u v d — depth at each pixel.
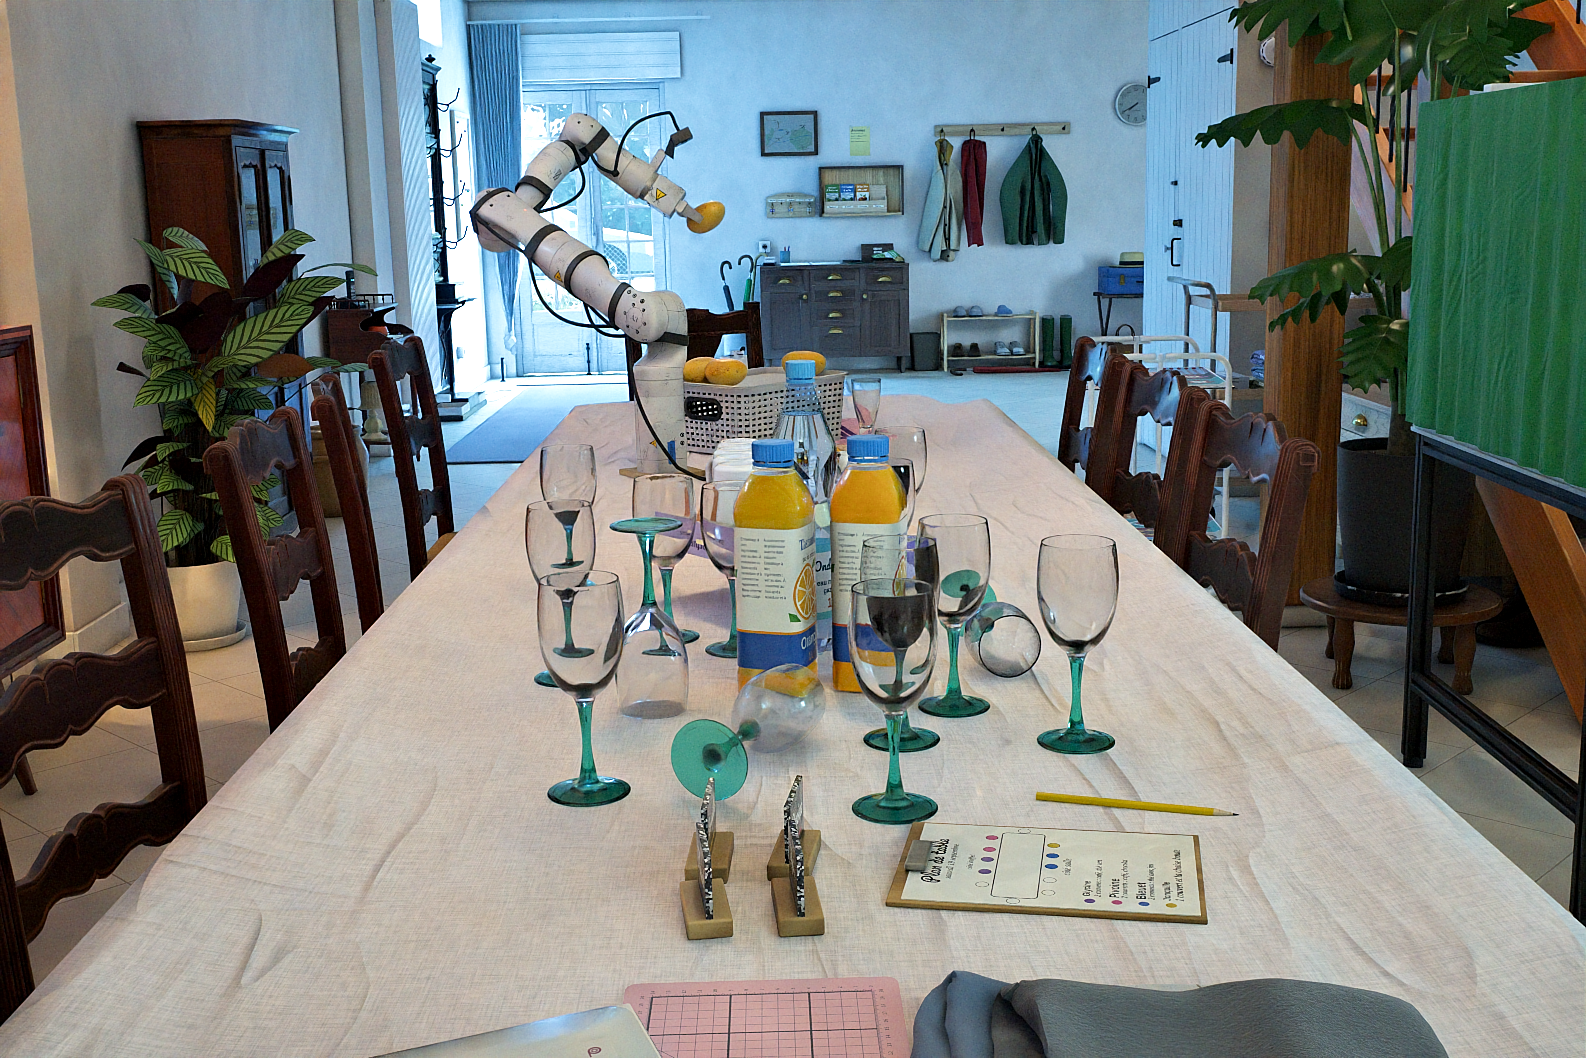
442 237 10.586
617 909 1.212
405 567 6.032
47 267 4.656
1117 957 1.118
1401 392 4.238
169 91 5.987
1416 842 1.251
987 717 1.639
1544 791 3.002
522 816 1.401
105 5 5.421
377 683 1.741
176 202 5.704
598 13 12.168
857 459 1.693
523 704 1.716
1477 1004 1.023
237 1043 1.021
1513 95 3.025
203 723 4.238
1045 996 0.949
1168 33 7.823
